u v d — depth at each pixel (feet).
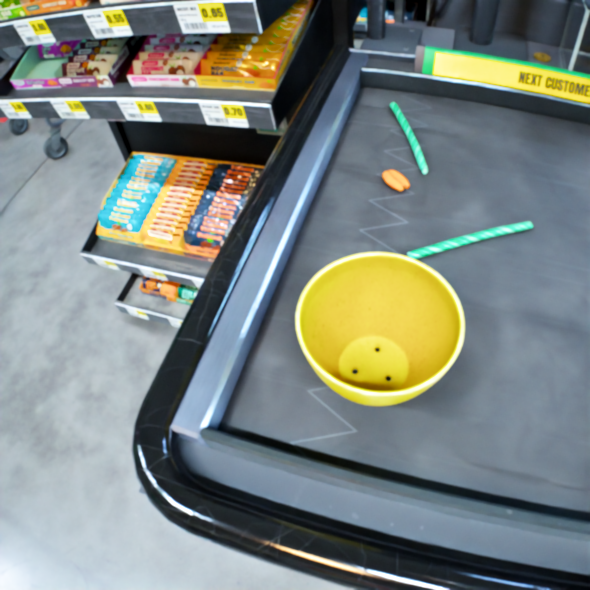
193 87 2.255
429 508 0.857
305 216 1.397
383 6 1.859
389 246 1.278
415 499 0.821
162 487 0.872
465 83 1.625
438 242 1.270
